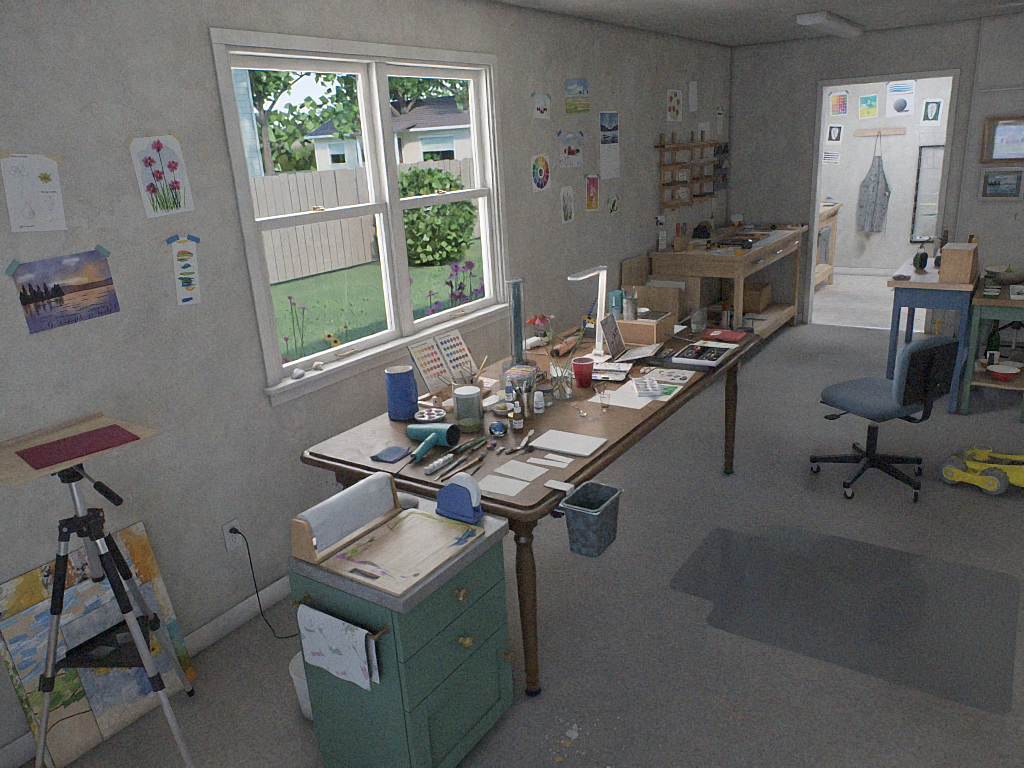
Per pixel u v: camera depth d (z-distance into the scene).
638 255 5.651
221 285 2.755
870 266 8.985
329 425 3.283
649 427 2.770
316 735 2.217
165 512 2.684
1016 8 5.272
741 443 4.465
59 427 2.153
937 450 4.219
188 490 2.750
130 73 2.388
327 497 3.328
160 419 2.623
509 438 2.706
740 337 3.769
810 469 4.079
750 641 2.746
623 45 5.044
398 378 2.895
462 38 3.685
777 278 7.056
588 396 3.093
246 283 2.842
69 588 2.405
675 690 2.528
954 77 5.859
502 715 2.462
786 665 2.614
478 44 3.792
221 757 2.357
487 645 2.199
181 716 2.541
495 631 2.233
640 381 3.175
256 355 2.921
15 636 2.276
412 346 3.040
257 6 2.732
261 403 2.969
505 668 2.302
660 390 3.042
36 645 2.319
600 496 2.335
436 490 2.354
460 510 2.171
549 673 2.642
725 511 3.686
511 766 2.260
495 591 2.198
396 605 1.827
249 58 2.813
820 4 4.576
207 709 2.566
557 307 4.764
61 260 2.288
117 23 2.336
